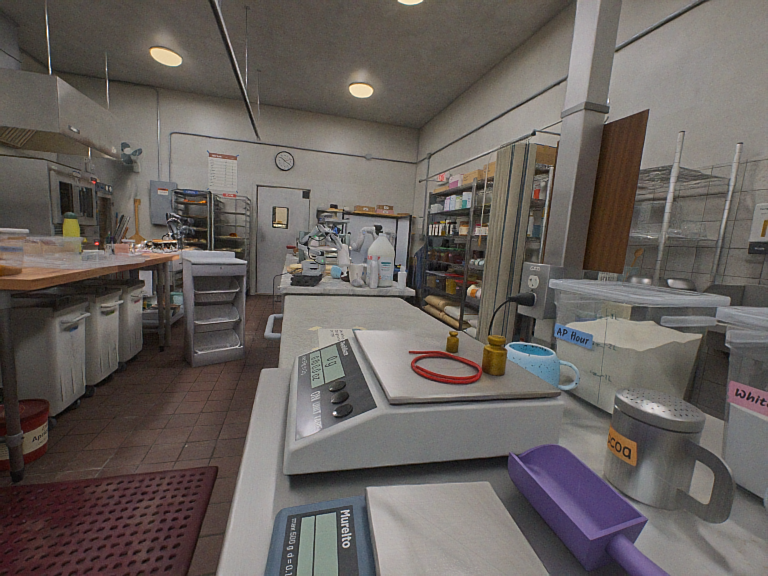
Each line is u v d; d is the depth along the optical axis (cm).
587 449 41.3
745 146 183.1
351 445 33.4
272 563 23.0
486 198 425.3
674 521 30.8
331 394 40.0
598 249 73.1
